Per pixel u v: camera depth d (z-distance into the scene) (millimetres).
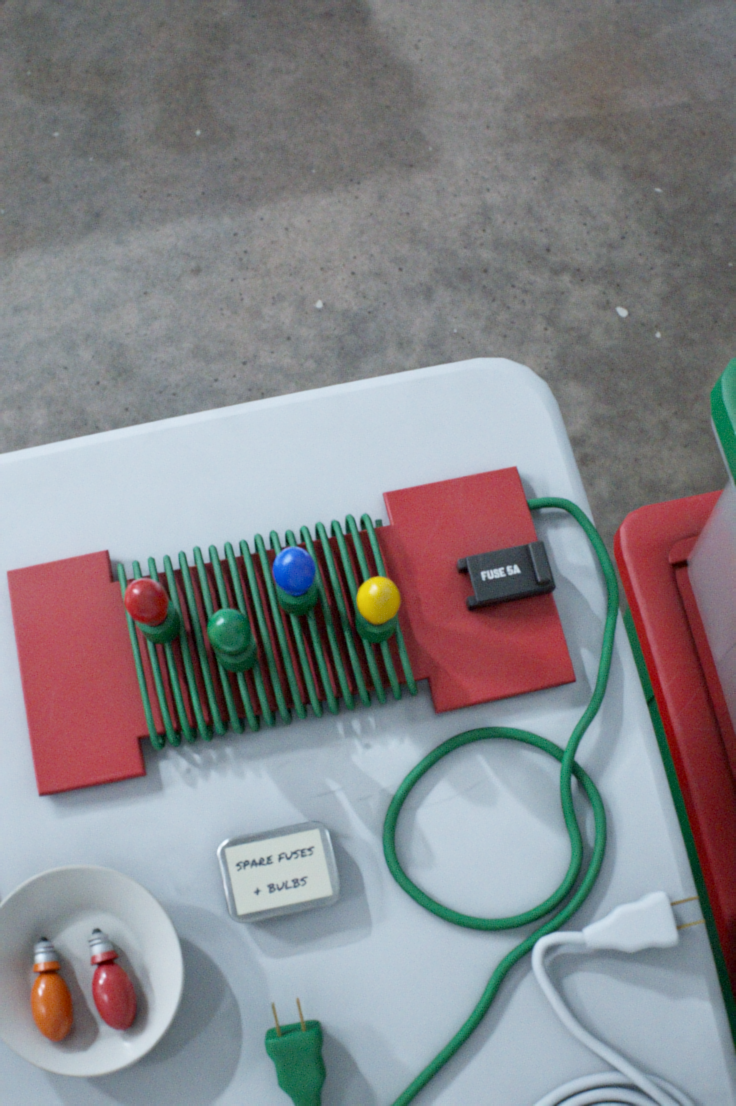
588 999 558
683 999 557
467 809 587
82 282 1522
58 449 648
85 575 614
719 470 1441
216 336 1496
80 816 586
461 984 561
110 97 1619
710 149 1596
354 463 645
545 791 590
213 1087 545
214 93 1620
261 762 595
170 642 594
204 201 1561
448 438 650
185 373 1480
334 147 1589
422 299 1513
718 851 910
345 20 1665
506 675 599
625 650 614
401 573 615
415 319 1504
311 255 1534
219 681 597
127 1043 534
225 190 1566
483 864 579
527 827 585
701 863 934
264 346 1491
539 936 562
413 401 657
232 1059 549
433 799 589
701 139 1601
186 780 592
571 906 566
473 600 600
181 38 1654
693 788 929
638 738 598
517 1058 549
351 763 595
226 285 1519
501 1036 553
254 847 566
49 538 631
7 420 1460
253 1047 551
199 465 644
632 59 1647
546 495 639
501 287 1520
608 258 1535
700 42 1662
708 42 1662
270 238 1542
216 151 1587
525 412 655
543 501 628
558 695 605
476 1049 551
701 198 1569
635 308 1512
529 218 1554
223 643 534
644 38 1661
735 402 705
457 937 568
